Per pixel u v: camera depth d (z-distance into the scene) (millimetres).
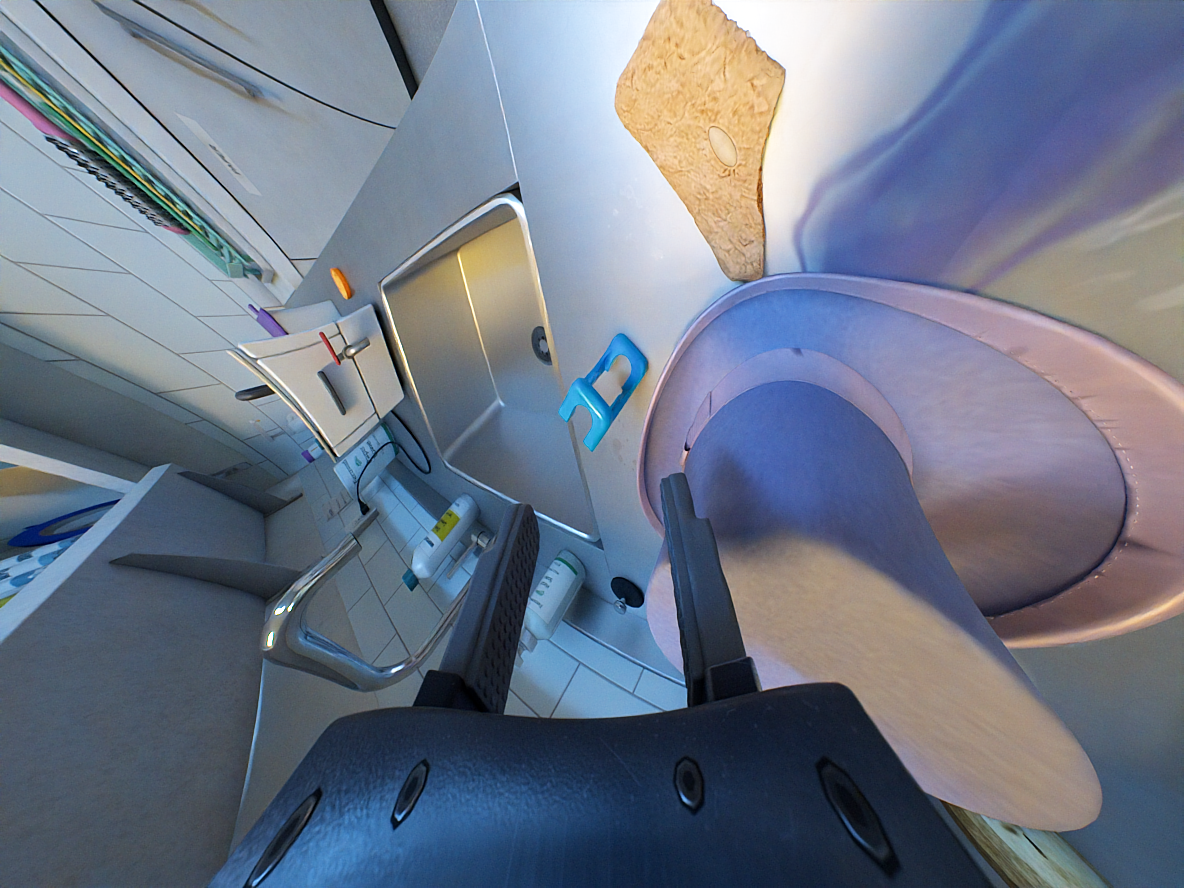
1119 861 224
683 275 198
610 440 316
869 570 90
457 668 70
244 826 410
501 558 105
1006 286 120
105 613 511
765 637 139
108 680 448
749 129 123
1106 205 110
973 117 108
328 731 53
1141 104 103
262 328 1216
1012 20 103
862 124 115
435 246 335
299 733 457
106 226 1060
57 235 1032
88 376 1057
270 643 273
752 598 131
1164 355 120
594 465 349
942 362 133
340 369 482
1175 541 126
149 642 500
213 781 417
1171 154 105
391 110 1123
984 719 94
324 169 984
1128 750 188
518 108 194
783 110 123
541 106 185
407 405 674
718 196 147
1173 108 103
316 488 1123
